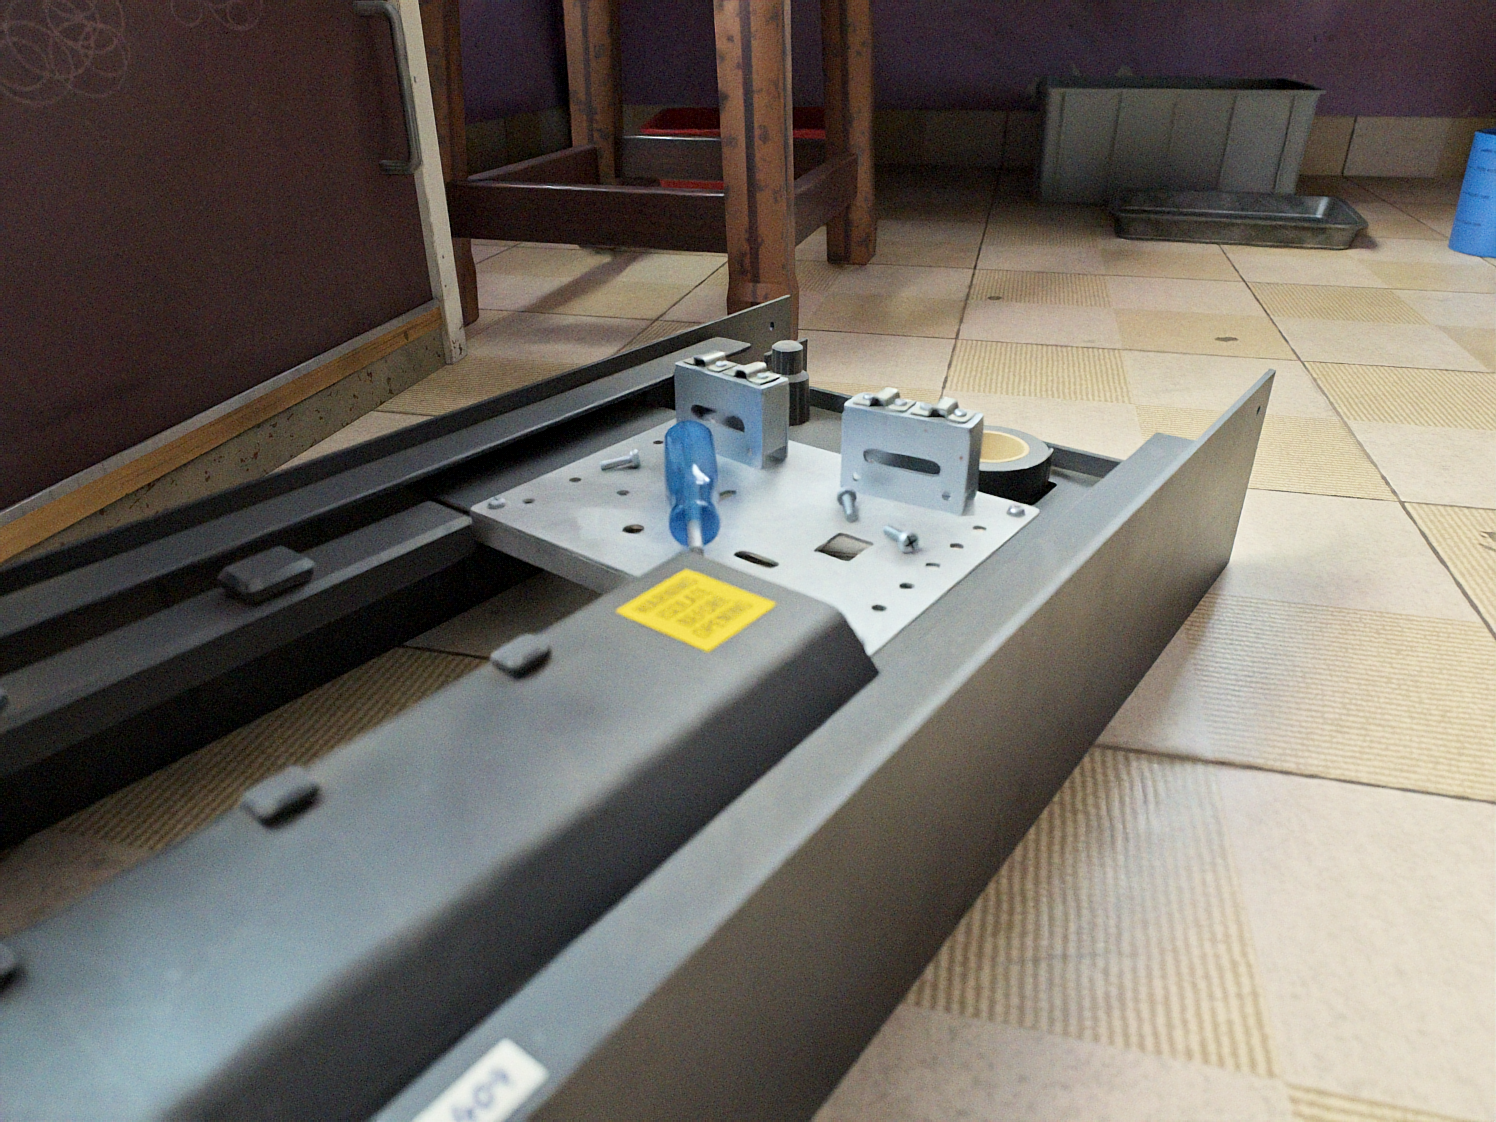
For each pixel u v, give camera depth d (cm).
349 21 75.2
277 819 25.5
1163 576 46.7
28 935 22.6
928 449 45.5
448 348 92.4
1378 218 152.1
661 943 23.3
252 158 67.3
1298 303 110.1
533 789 26.7
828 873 25.8
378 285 82.2
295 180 71.5
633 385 57.3
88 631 40.1
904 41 197.5
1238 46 184.8
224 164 65.0
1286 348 96.0
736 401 50.2
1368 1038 32.3
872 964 30.4
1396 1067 31.4
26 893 38.0
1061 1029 32.7
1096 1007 33.4
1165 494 42.6
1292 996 33.7
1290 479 69.9
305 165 72.4
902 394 85.5
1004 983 34.2
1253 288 115.9
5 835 39.8
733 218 86.7
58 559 38.5
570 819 26.0
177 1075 19.6
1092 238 140.8
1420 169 186.0
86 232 55.9
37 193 52.9
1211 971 34.6
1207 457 46.9
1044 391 85.9
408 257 85.9
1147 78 177.1
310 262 74.0
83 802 41.8
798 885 24.5
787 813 27.0
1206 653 51.4
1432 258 128.6
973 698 30.7
